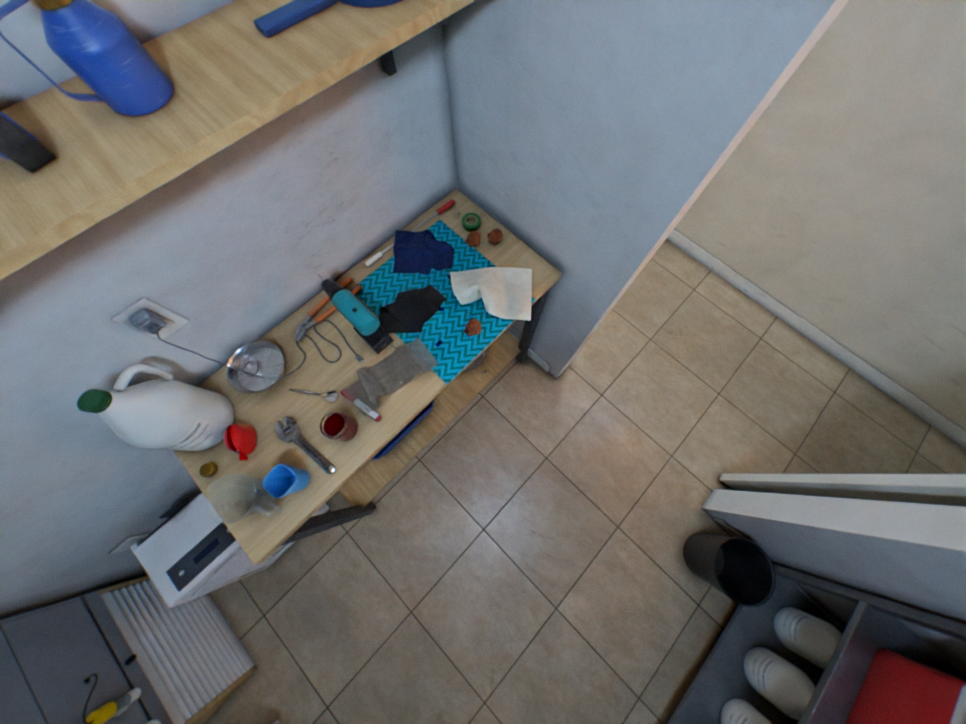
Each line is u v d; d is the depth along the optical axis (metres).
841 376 1.953
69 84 0.454
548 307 1.391
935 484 0.906
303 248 0.932
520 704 1.447
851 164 1.386
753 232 1.840
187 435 0.809
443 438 1.804
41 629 1.033
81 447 0.848
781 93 1.388
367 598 1.563
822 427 1.855
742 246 1.935
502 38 0.708
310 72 0.469
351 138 0.819
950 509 0.850
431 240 1.108
